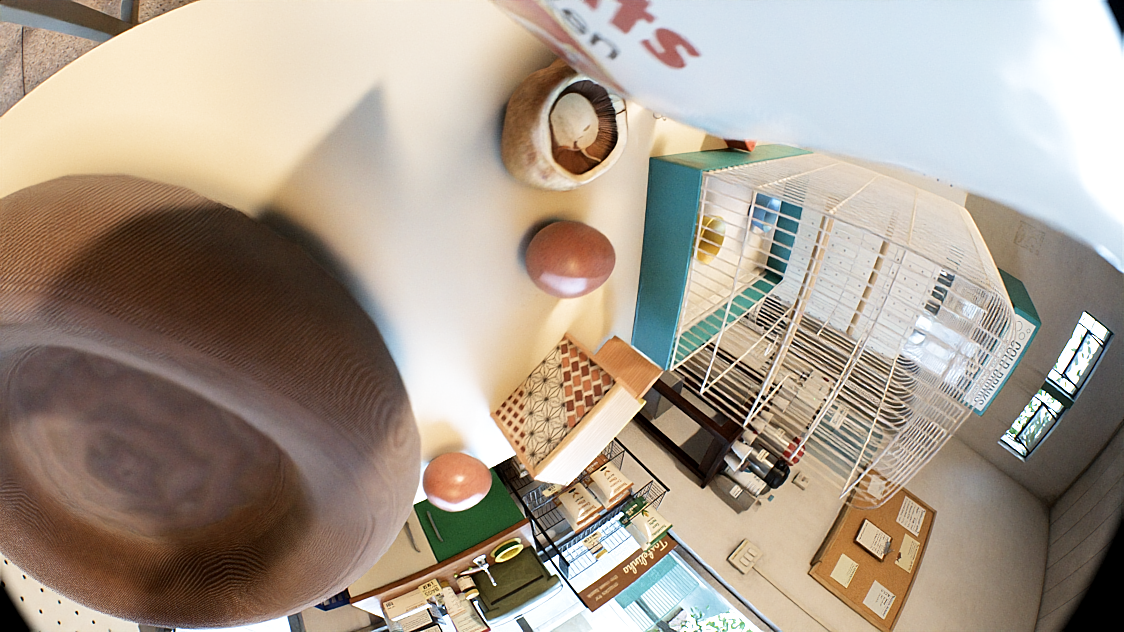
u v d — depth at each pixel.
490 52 0.194
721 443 1.366
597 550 1.142
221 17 0.099
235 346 0.090
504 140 0.202
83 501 0.069
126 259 0.062
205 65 0.105
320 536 0.162
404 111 0.183
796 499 1.338
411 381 0.265
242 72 0.120
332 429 0.123
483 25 0.183
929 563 0.720
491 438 0.353
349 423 0.129
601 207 0.303
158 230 0.074
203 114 0.116
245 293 0.097
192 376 0.081
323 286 0.144
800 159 0.361
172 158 0.113
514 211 0.256
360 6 0.140
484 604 0.945
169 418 0.117
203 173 0.128
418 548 0.971
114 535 0.087
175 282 0.075
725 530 1.291
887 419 1.587
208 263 0.087
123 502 0.095
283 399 0.105
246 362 0.094
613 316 0.381
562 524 1.422
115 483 0.091
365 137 0.176
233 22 0.104
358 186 0.186
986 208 0.962
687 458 1.615
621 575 1.160
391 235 0.211
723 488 1.414
